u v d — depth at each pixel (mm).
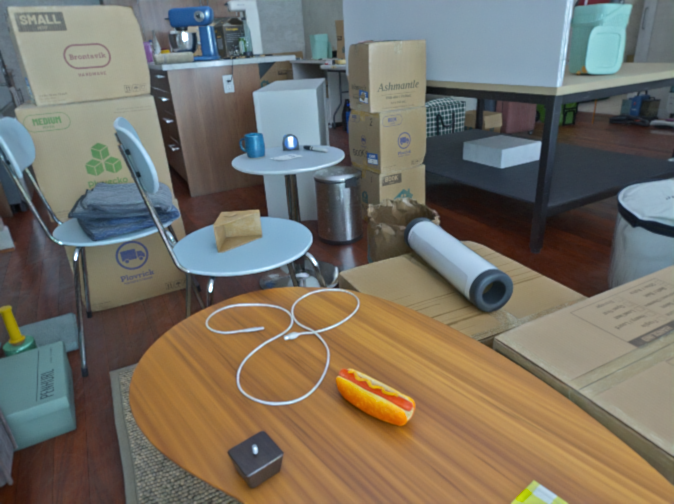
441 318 1206
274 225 1517
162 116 3818
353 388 810
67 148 1761
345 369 845
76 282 1537
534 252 2294
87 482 1214
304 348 994
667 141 4248
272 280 2142
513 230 2573
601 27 2197
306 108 2634
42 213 3360
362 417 803
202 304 1717
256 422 807
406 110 2517
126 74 1836
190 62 3296
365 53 2389
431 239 1426
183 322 1117
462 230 2616
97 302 2007
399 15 2693
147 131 1860
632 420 750
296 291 1225
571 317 1026
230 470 718
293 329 1063
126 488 1170
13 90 4599
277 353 983
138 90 1880
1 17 5641
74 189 1819
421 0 2511
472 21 2250
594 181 2516
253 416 820
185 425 810
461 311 1232
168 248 1214
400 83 2481
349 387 815
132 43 1815
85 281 1895
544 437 741
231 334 1058
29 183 3496
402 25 2692
